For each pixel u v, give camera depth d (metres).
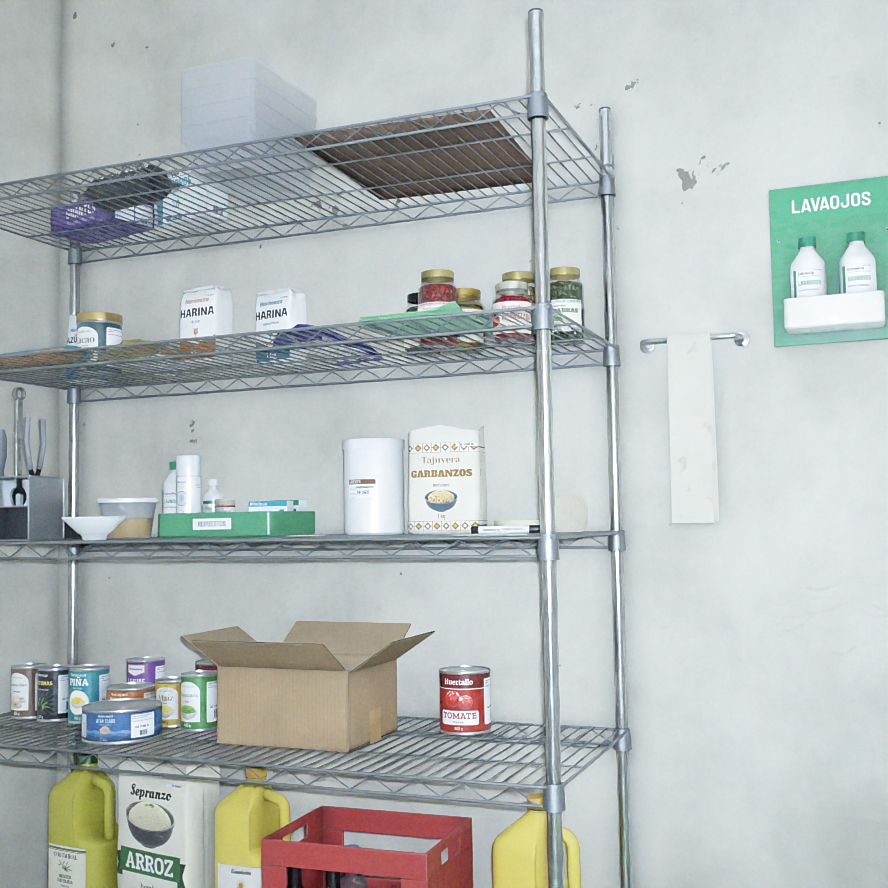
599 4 2.230
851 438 2.004
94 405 2.650
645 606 2.127
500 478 2.252
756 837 2.027
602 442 2.177
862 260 1.945
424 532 2.122
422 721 2.235
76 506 2.621
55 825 2.411
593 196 2.197
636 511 2.144
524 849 1.955
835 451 2.013
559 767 1.674
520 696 2.211
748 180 2.099
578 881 1.958
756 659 2.044
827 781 1.986
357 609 2.357
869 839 1.955
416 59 2.378
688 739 2.082
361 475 2.149
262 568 2.450
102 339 2.401
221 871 2.247
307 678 1.973
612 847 2.125
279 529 2.175
